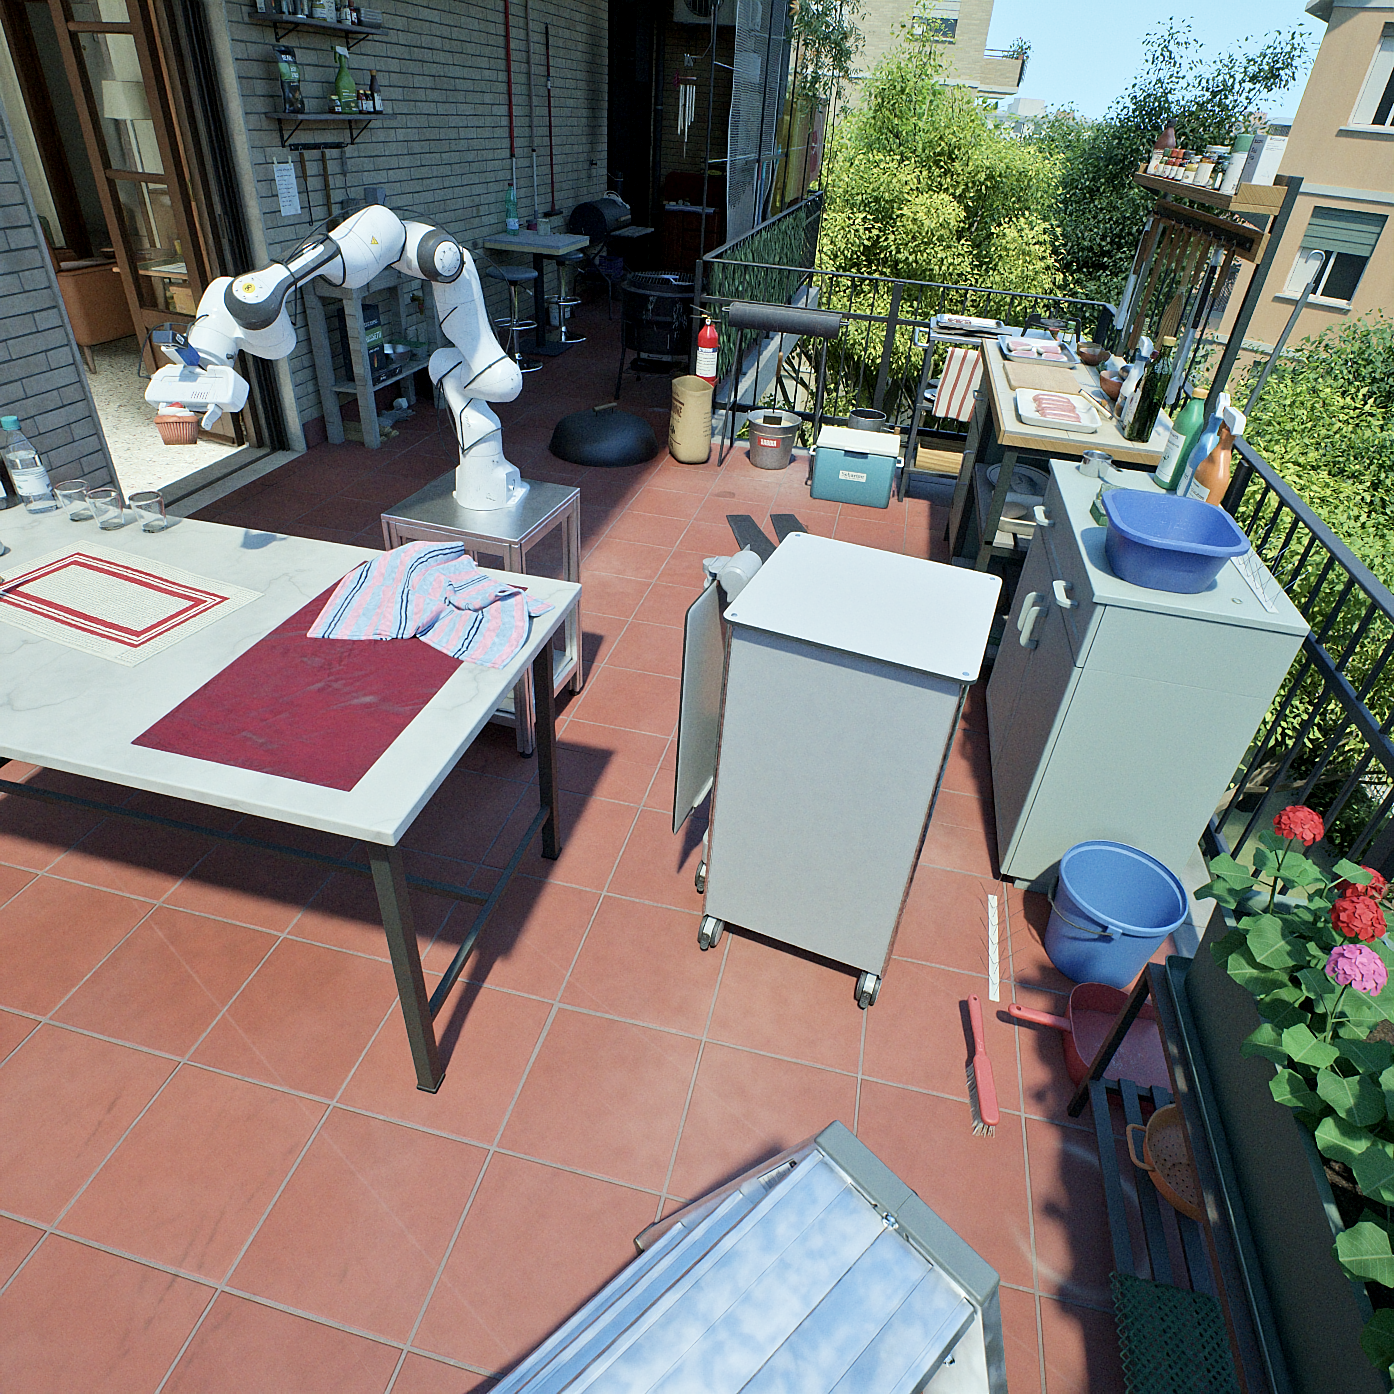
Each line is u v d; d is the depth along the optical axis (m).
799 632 1.518
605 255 8.392
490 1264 1.444
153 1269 1.398
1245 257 2.250
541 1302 1.402
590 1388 0.705
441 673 1.541
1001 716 2.583
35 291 2.929
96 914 1.980
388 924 1.417
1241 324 2.269
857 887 1.774
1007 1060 1.829
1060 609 2.090
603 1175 1.579
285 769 1.302
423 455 4.556
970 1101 1.748
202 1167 1.538
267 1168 1.545
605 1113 1.677
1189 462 2.167
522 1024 1.825
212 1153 1.559
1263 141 2.108
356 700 1.458
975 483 3.224
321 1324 1.354
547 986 1.908
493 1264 1.444
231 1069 1.696
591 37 7.103
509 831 2.298
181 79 3.593
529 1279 1.429
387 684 1.502
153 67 3.545
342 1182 1.535
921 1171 1.622
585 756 2.579
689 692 1.756
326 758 1.329
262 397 4.305
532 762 2.539
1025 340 3.532
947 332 4.010
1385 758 1.519
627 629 3.206
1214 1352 1.282
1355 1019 0.985
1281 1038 1.073
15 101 7.327
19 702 1.393
